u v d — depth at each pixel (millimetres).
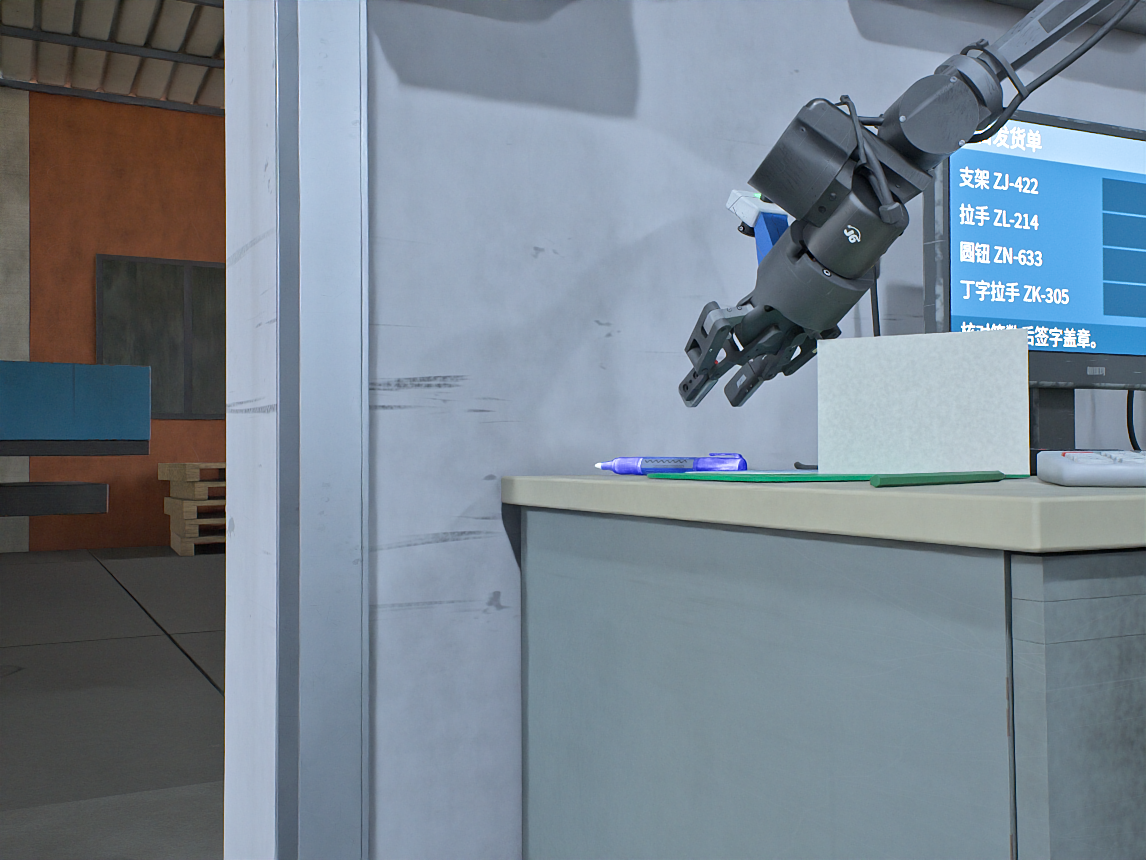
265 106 1000
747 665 714
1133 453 670
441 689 1019
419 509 1013
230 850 1132
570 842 937
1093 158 1172
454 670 1025
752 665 710
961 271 1089
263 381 1007
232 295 1145
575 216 1089
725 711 736
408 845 1002
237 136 1120
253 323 1048
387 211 1006
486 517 1042
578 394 1087
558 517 960
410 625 1007
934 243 1084
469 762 1029
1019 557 527
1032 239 1132
